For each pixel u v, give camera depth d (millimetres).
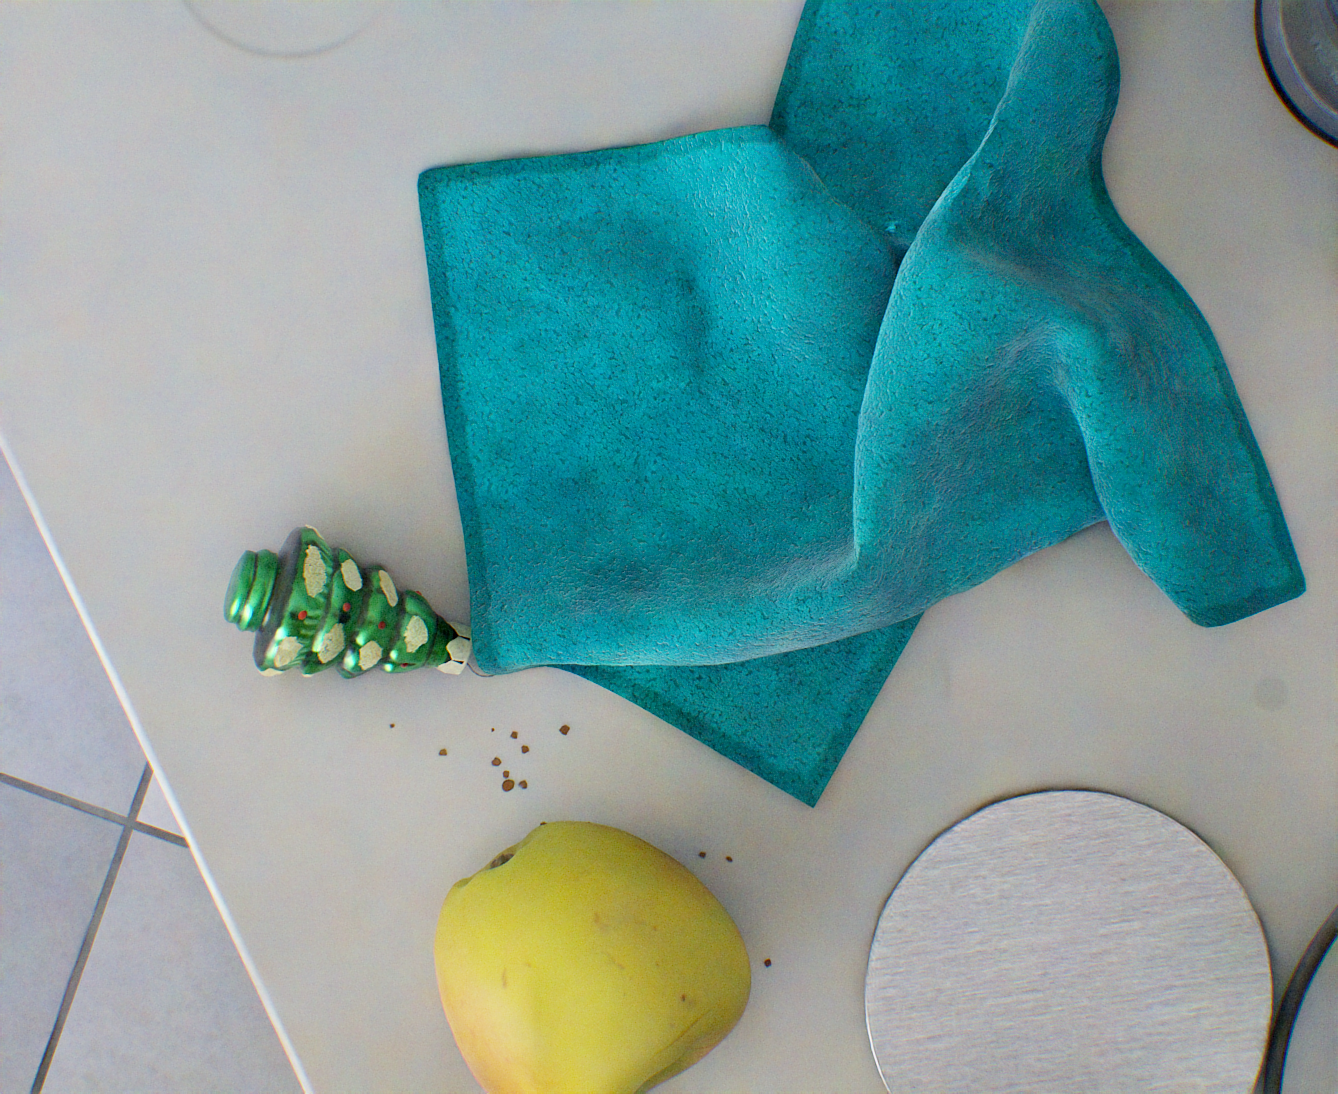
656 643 677
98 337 710
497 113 712
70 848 1454
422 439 709
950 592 696
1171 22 712
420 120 712
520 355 706
